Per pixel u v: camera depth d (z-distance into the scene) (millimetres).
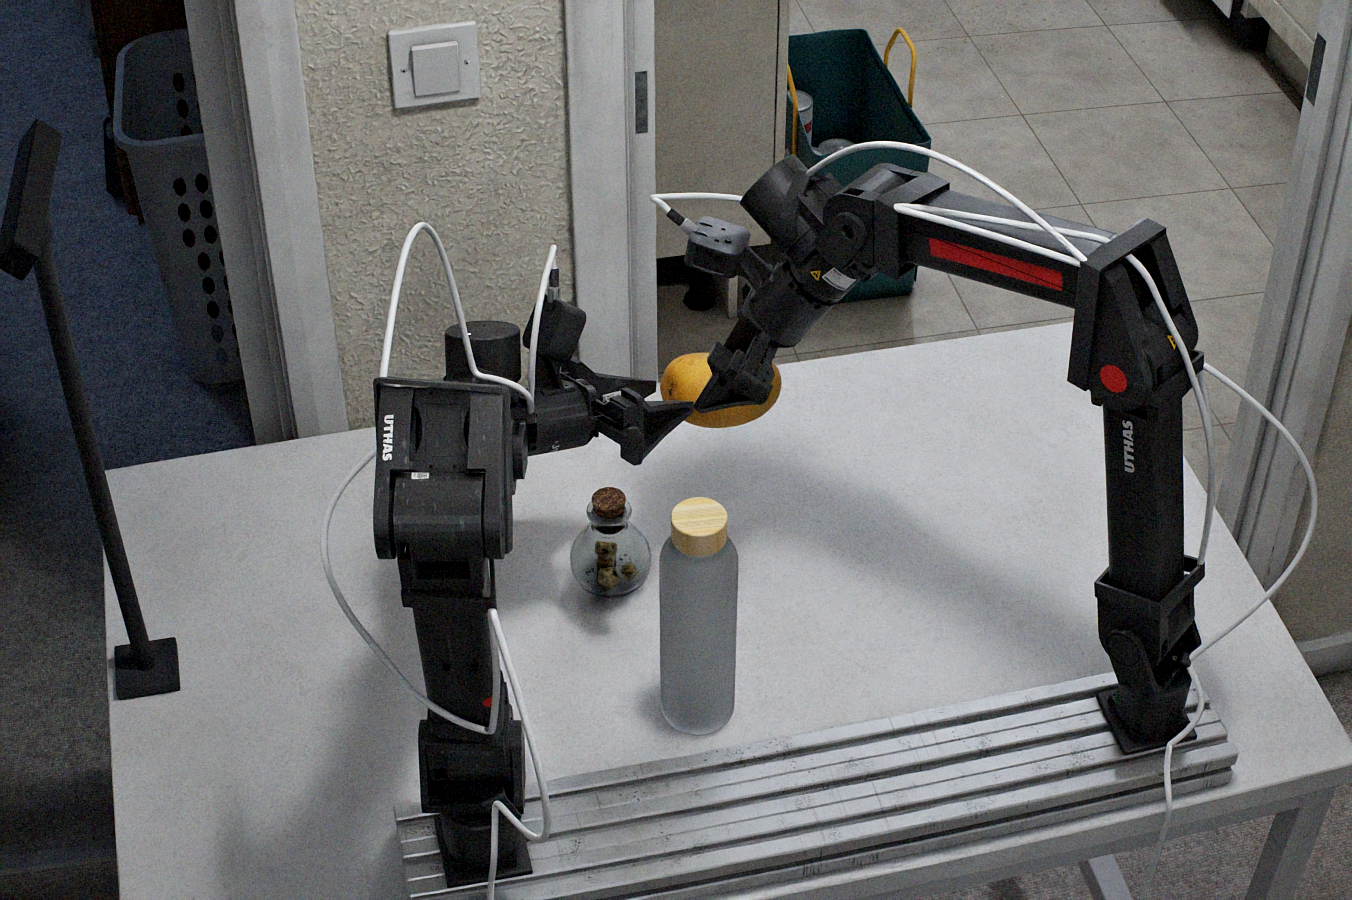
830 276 1623
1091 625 1822
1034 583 1864
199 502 1947
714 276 3530
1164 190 3778
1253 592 1852
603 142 1959
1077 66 4128
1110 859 2331
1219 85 4086
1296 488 2540
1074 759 1651
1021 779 1636
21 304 3516
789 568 1880
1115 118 3973
